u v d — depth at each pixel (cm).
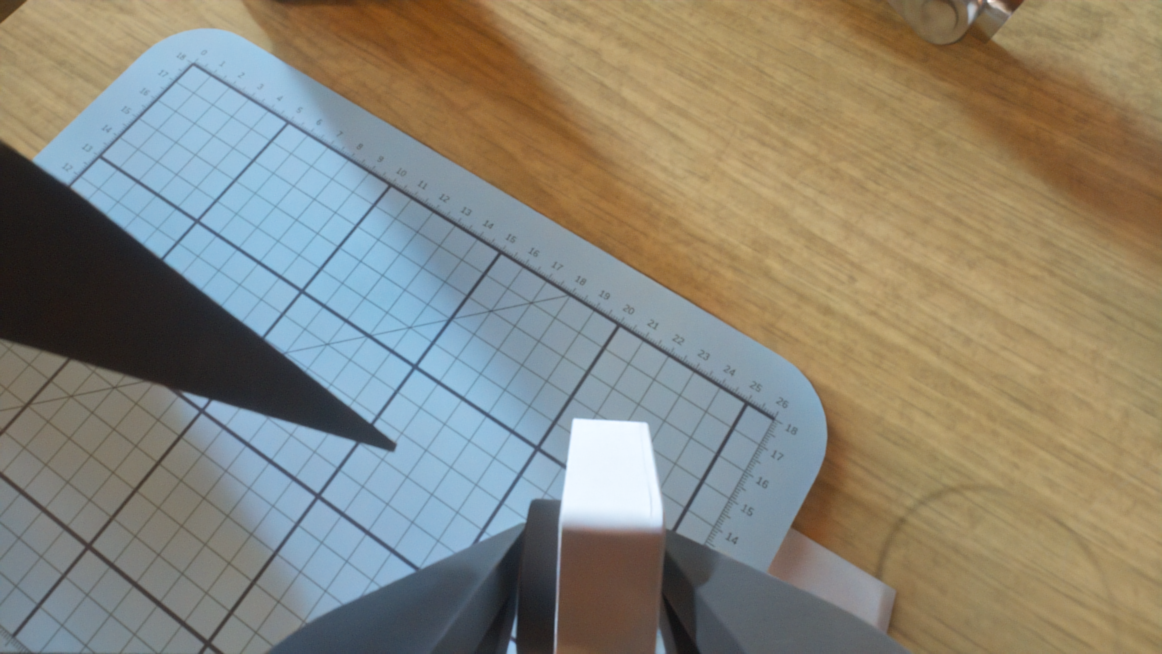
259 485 19.1
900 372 20.6
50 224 6.5
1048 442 19.9
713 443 19.5
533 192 22.6
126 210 22.0
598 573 9.7
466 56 24.4
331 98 23.4
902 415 20.1
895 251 21.9
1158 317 21.1
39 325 6.5
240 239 21.7
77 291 6.7
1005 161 23.0
